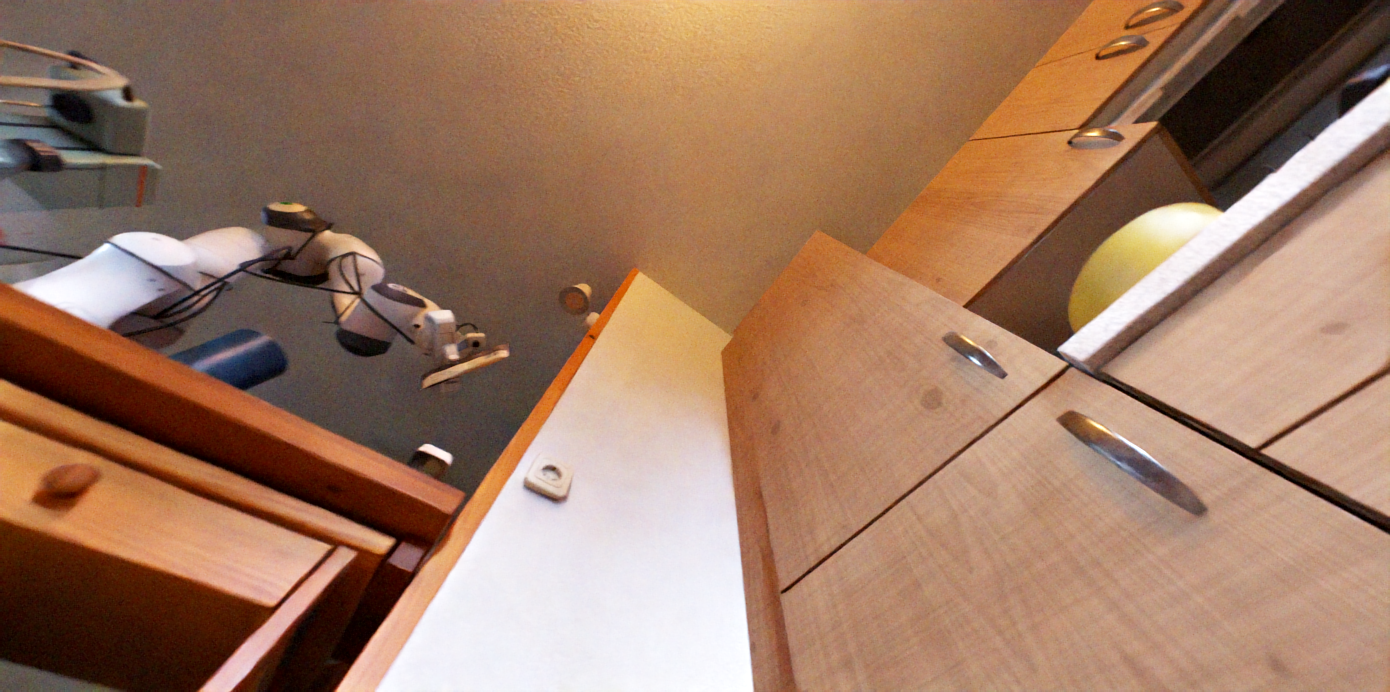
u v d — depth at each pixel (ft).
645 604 2.230
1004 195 3.941
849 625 1.907
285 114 5.809
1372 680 0.851
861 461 2.434
